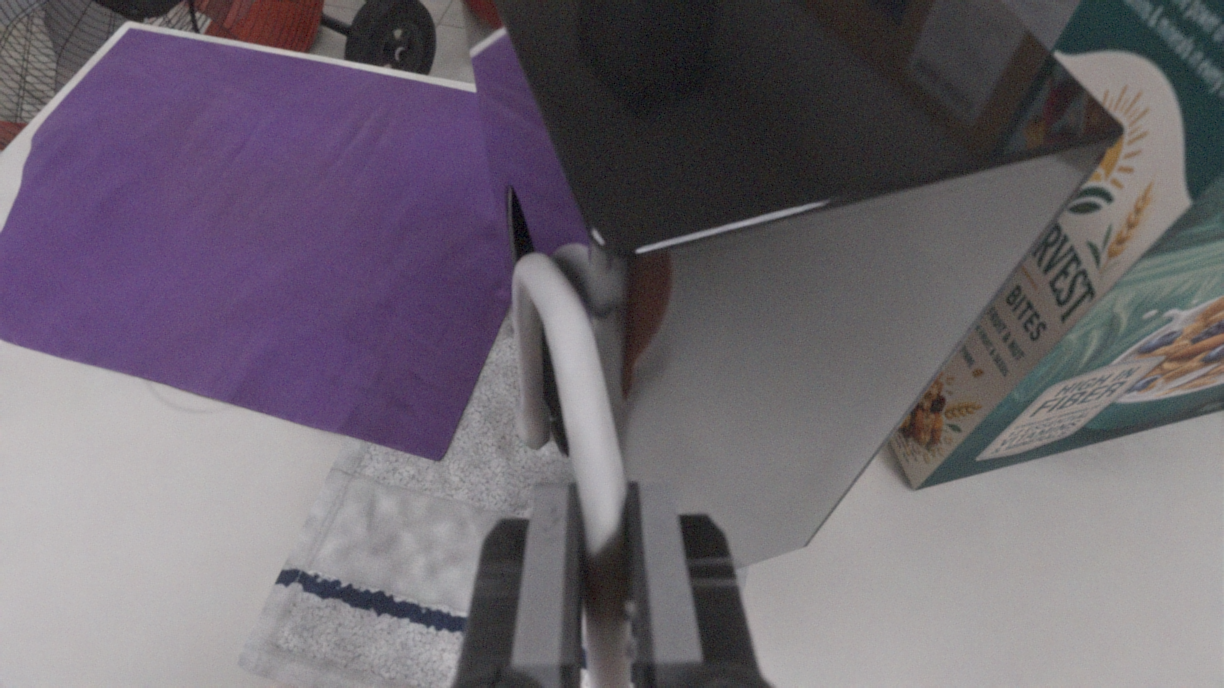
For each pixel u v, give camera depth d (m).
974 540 0.300
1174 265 0.189
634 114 0.117
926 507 0.307
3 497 0.307
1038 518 0.305
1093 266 0.195
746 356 0.139
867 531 0.302
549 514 0.106
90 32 1.137
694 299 0.117
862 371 0.162
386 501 0.303
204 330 0.348
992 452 0.290
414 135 0.417
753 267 0.115
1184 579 0.293
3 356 0.342
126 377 0.337
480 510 0.301
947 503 0.308
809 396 0.165
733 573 0.100
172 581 0.290
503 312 0.350
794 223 0.108
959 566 0.295
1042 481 0.314
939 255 0.130
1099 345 0.223
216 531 0.300
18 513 0.304
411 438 0.316
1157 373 0.260
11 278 0.354
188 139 0.414
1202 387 0.289
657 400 0.143
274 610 0.281
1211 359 0.262
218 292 0.359
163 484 0.311
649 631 0.086
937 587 0.291
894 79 0.122
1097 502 0.309
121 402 0.330
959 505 0.308
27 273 0.357
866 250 0.121
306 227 0.382
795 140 0.114
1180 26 0.159
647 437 0.156
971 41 0.127
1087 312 0.200
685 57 0.124
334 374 0.336
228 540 0.299
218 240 0.377
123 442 0.320
